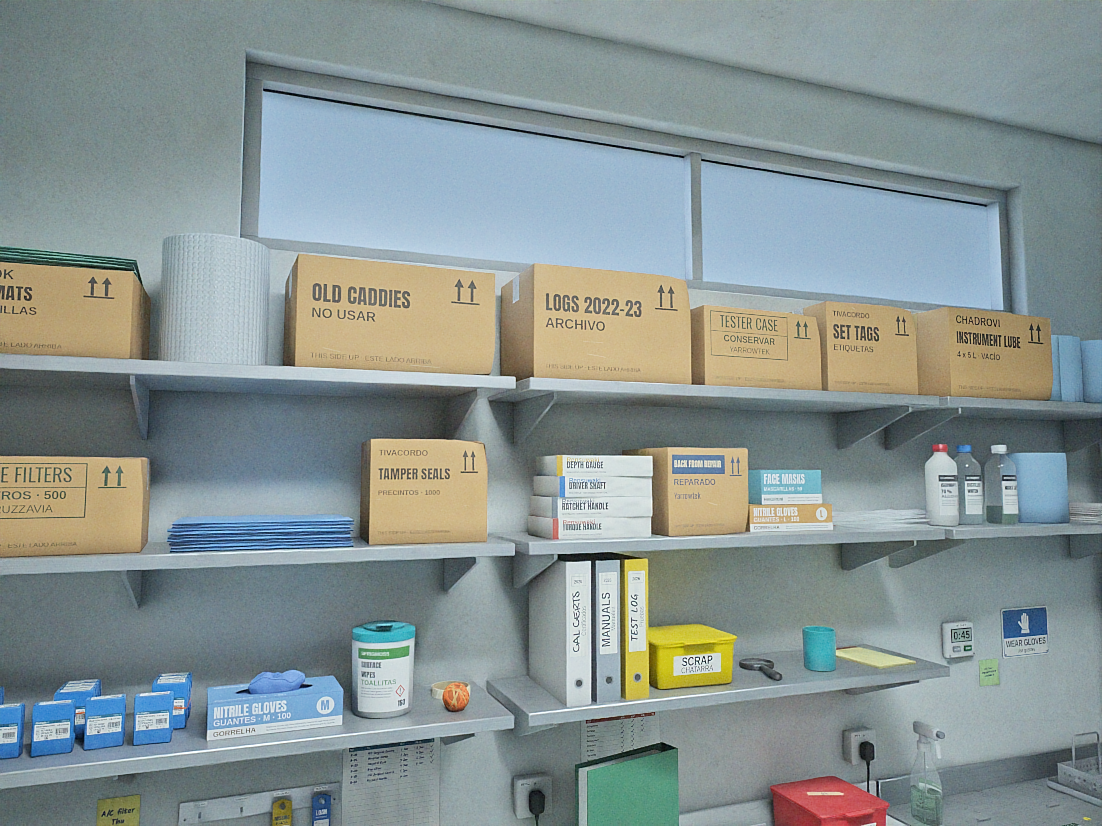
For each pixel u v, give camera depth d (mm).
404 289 1635
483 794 1893
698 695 1780
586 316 1777
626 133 2233
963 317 2173
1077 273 2764
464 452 1682
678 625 2017
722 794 2119
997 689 2488
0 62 1654
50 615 1610
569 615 1707
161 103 1758
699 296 2213
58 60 1693
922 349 2224
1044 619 2578
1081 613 2644
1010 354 2235
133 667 1655
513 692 1800
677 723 2088
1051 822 2163
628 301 1817
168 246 1560
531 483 1996
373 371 1579
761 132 2331
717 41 2179
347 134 2001
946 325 2154
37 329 1403
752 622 2192
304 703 1542
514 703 1722
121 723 1446
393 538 1621
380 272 1619
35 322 1402
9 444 1608
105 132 1714
